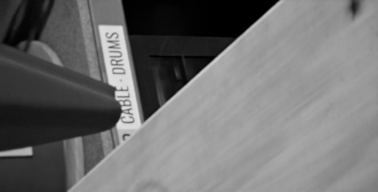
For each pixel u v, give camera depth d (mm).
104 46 1182
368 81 311
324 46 329
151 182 428
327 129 328
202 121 394
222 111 381
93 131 82
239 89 372
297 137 342
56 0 1247
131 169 444
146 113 1212
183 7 1886
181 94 407
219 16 1914
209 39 1296
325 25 329
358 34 315
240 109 371
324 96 330
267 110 357
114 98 82
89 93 79
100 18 1195
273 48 354
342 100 322
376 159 308
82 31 1183
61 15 1234
